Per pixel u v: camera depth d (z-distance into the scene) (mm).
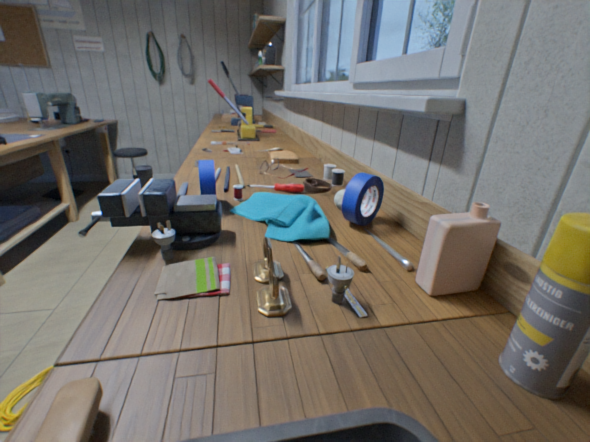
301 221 660
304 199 748
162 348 367
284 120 2345
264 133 2262
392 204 782
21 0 3131
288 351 370
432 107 543
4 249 1940
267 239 512
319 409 304
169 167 4092
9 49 3262
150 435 275
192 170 1166
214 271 504
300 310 441
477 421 298
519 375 336
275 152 1442
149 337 382
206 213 599
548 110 408
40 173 3531
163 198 553
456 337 402
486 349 385
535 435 288
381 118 865
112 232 2618
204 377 332
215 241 630
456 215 462
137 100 3701
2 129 2611
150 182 607
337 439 221
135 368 340
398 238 676
